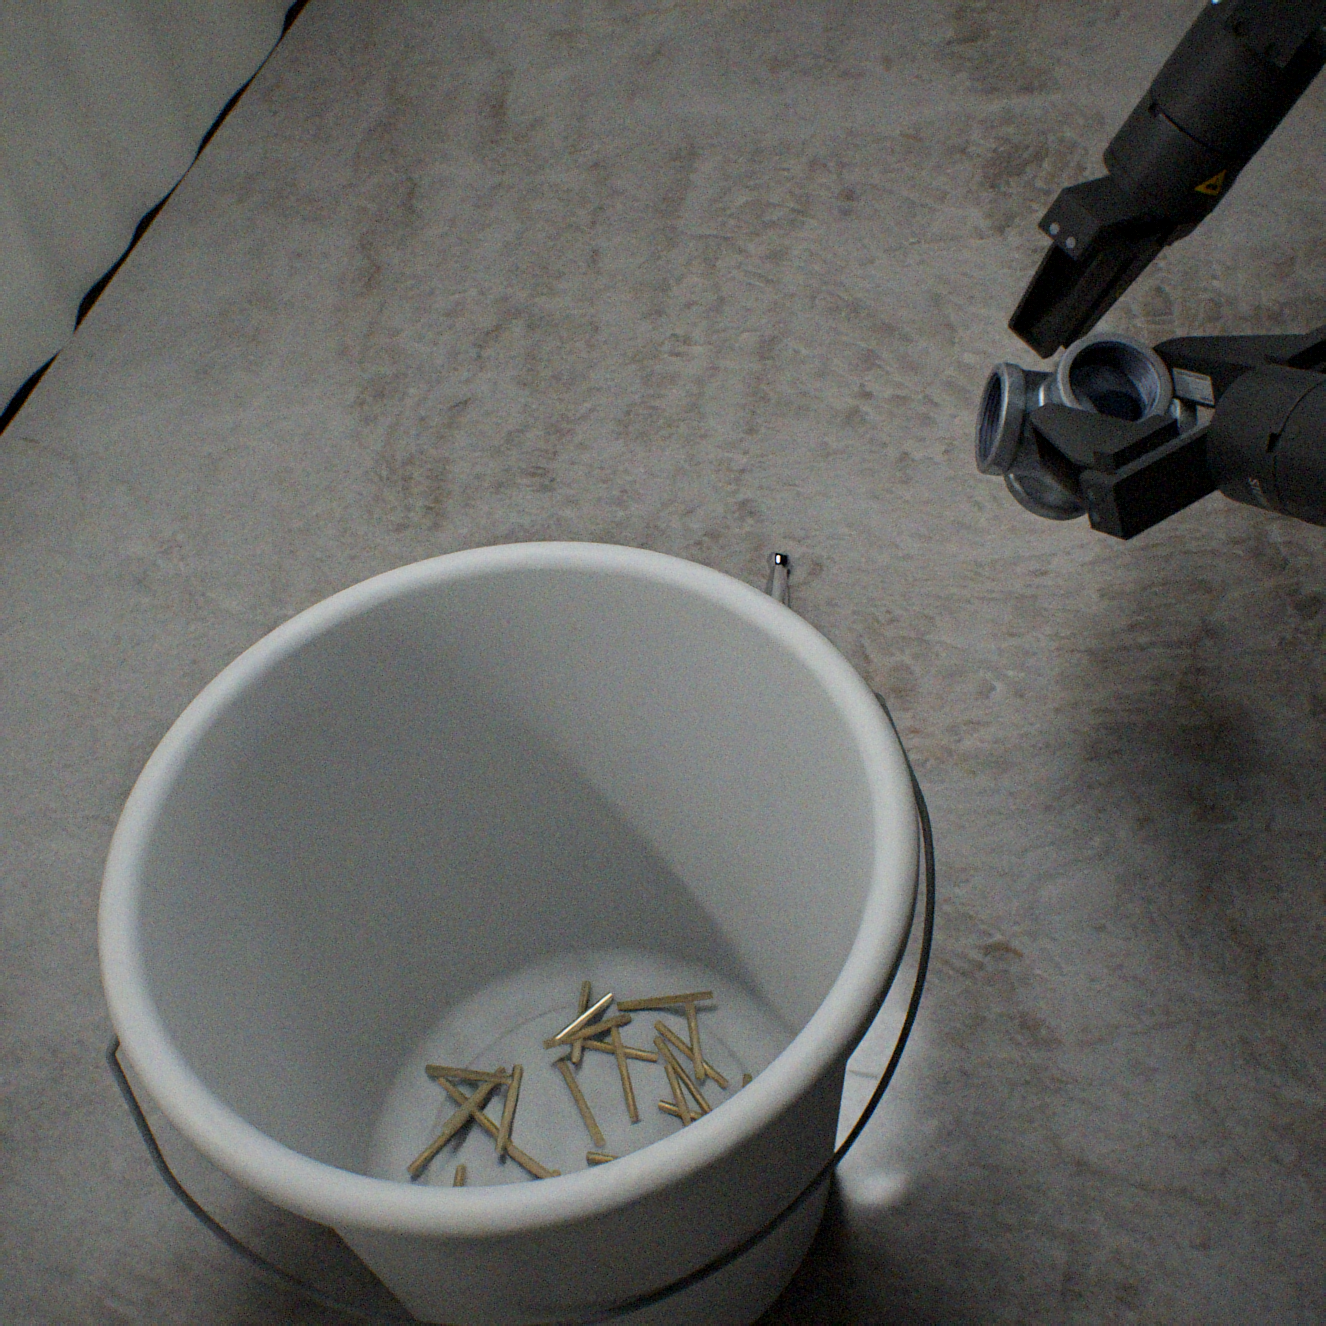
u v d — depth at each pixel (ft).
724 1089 2.759
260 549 3.739
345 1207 1.756
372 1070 2.743
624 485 3.742
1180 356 2.526
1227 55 2.431
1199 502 3.516
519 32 5.069
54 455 4.028
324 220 4.541
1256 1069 2.702
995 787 3.110
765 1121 1.772
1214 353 2.483
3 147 4.034
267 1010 2.393
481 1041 2.881
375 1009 2.718
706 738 2.462
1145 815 3.035
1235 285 3.951
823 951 2.470
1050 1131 2.673
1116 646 3.293
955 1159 2.661
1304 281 3.933
